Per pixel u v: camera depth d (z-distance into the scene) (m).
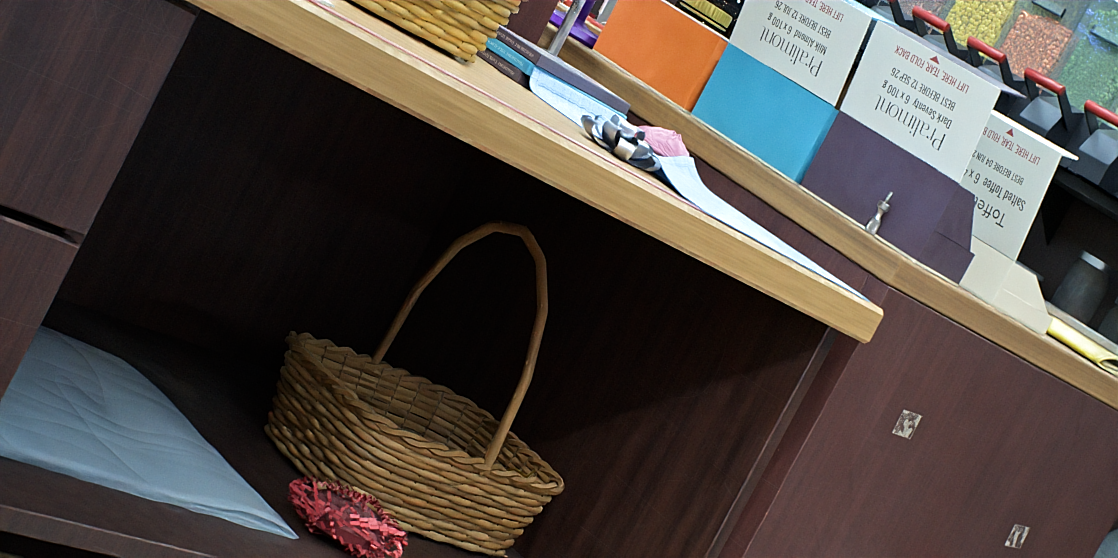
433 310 2.547
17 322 1.564
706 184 2.428
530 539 2.385
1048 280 4.681
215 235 2.370
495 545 2.285
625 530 2.313
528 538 2.387
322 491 2.033
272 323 2.473
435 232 2.573
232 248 2.392
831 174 2.395
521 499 2.265
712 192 2.420
